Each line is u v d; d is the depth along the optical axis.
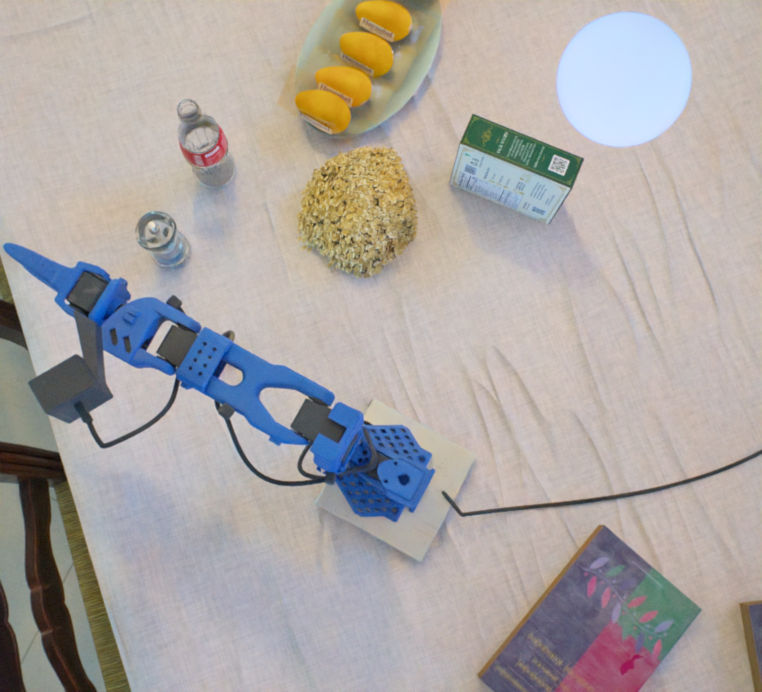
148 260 1.096
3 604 1.089
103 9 1.153
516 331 1.089
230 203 1.112
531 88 1.141
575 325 1.091
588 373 1.081
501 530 1.049
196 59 1.143
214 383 0.813
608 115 1.027
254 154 1.123
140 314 0.814
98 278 0.810
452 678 1.020
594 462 1.063
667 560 1.045
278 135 1.127
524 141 0.992
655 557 1.045
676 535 1.050
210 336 0.811
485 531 1.048
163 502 1.039
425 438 1.049
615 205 1.116
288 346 1.082
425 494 1.038
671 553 1.046
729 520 1.053
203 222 1.107
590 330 1.090
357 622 1.029
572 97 1.044
